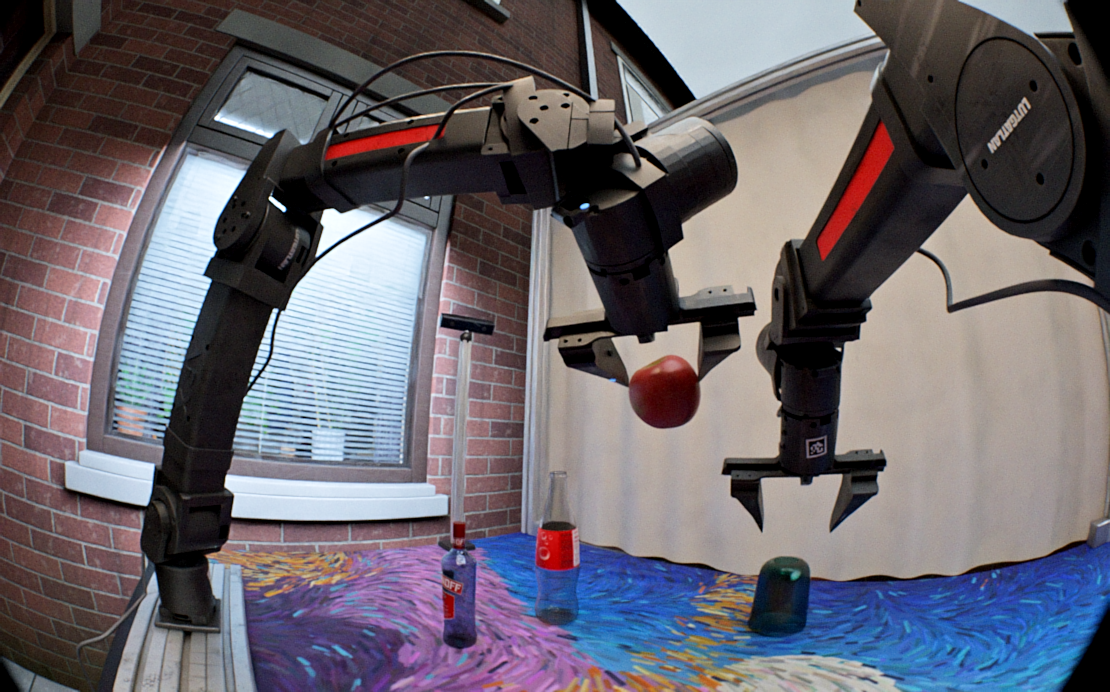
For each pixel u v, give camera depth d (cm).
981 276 31.2
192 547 19.6
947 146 5.7
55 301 42.5
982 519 24.8
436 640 34.1
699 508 63.9
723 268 67.7
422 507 117.5
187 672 12.1
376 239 140.1
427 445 130.8
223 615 22.5
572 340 30.2
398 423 135.8
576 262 101.4
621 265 22.1
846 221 15.8
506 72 191.8
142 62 54.5
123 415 66.2
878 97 9.5
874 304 46.6
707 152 19.7
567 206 22.0
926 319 38.7
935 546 29.9
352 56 120.1
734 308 25.4
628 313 25.1
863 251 15.2
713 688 23.4
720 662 27.7
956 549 26.0
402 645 31.7
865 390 45.6
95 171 50.1
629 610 43.8
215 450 22.7
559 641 35.9
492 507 143.1
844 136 50.2
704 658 29.1
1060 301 17.3
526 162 21.9
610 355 32.5
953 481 30.4
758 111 65.1
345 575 48.3
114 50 42.7
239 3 79.1
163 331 78.6
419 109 143.7
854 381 46.5
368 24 126.3
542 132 20.5
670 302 25.1
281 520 87.2
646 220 20.4
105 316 57.6
